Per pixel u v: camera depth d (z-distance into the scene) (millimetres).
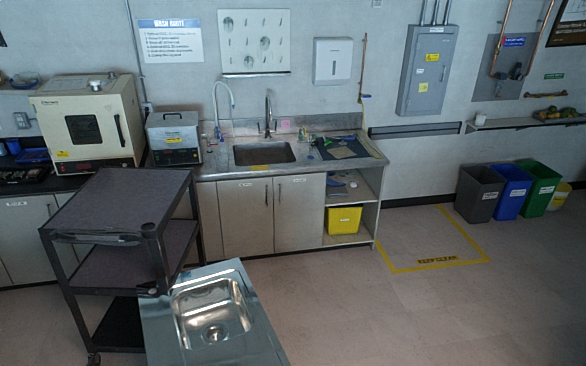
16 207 2587
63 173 2627
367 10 3004
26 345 2600
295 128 3360
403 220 3865
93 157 2611
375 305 2929
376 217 3281
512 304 2967
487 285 3131
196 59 2933
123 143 2544
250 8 2836
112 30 2736
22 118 2876
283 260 3330
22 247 2744
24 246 2743
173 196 2189
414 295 3023
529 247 3548
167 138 2691
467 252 3471
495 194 3666
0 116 2884
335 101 3330
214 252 3098
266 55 3007
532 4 3243
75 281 2157
